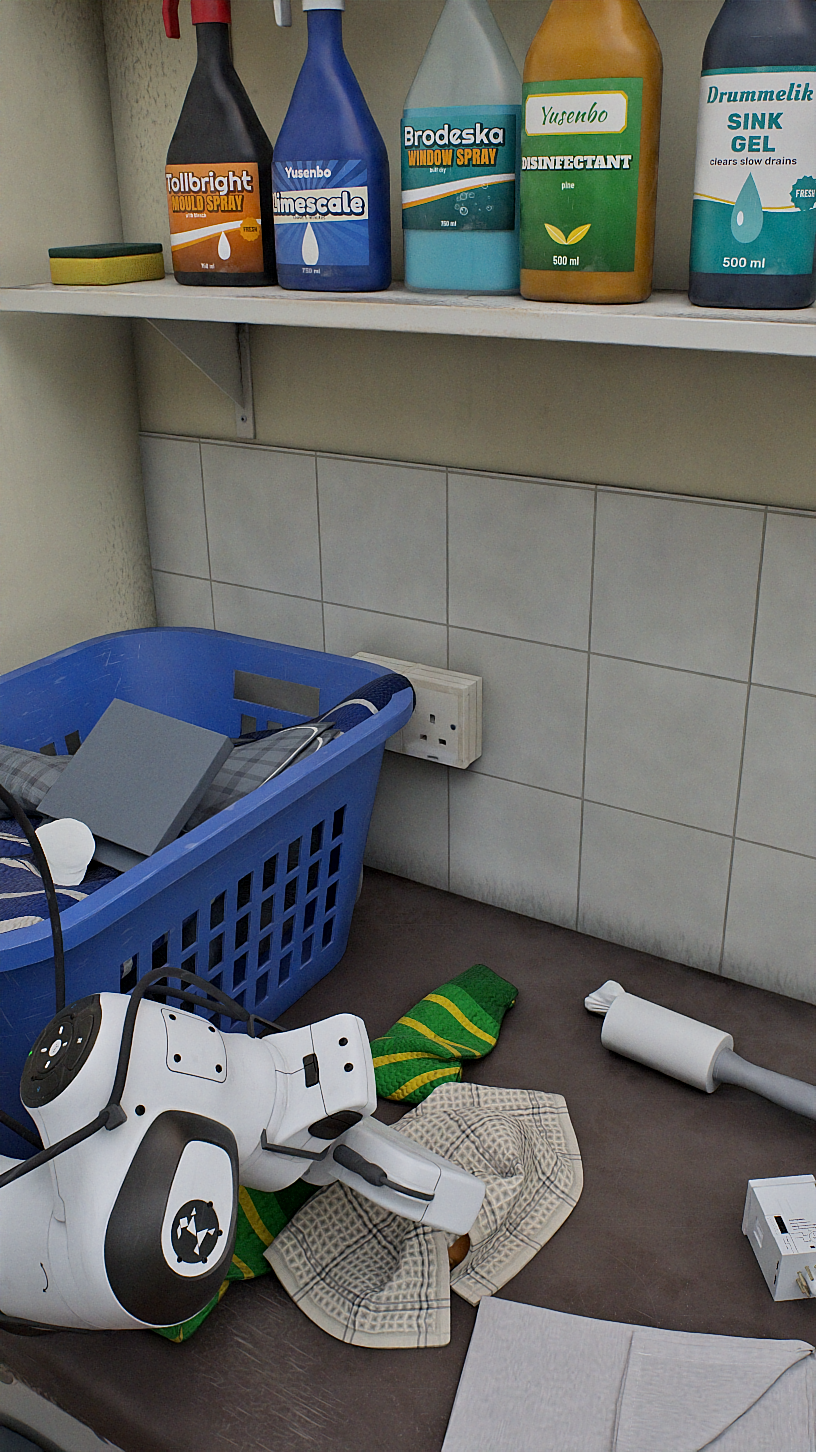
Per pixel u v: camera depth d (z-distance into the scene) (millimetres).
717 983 1196
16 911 891
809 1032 1125
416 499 1201
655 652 1122
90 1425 817
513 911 1317
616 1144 999
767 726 1089
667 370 1032
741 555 1048
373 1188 768
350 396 1207
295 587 1321
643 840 1199
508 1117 936
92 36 1200
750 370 996
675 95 952
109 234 1271
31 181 1176
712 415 1025
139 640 1328
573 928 1282
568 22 837
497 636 1207
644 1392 777
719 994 1180
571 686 1182
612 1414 768
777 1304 853
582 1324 828
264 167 1047
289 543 1304
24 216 1178
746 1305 853
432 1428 772
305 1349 826
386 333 1161
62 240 1222
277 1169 763
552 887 1278
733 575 1058
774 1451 746
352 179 975
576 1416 768
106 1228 656
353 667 1231
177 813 962
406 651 1272
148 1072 697
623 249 872
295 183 999
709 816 1152
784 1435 755
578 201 869
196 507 1356
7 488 1228
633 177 853
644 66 828
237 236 1065
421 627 1252
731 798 1133
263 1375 808
